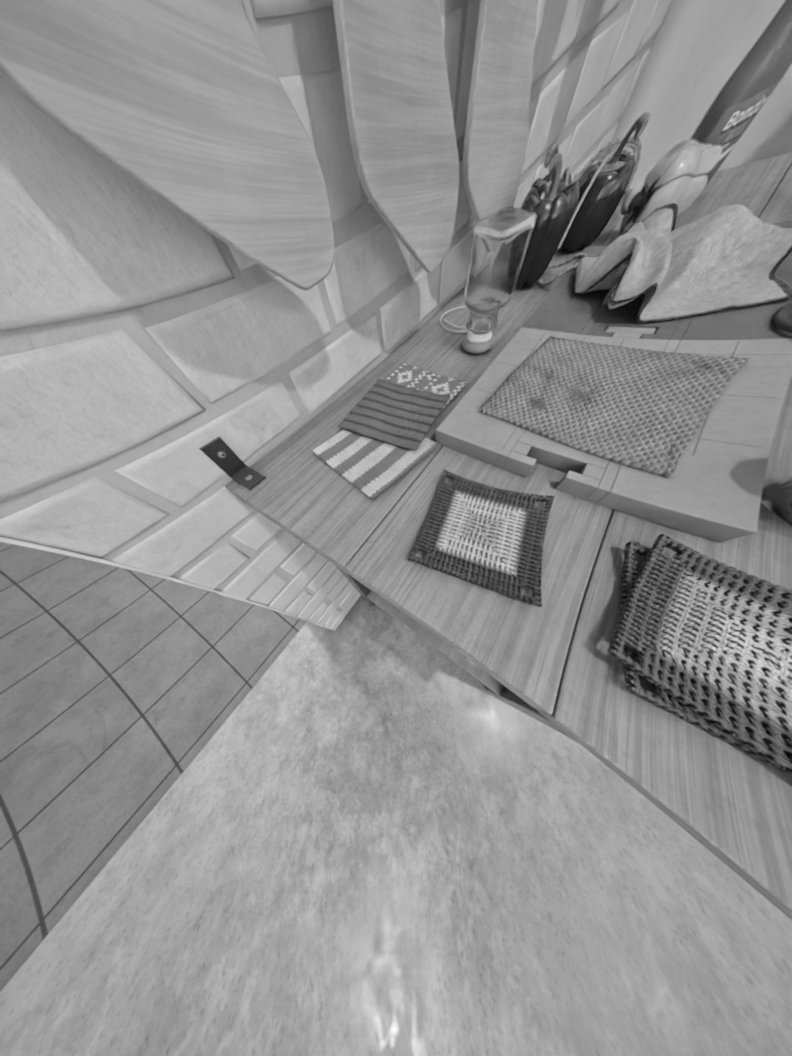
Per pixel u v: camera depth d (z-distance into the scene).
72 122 0.142
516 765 0.703
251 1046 0.588
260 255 0.199
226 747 0.761
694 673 0.177
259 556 0.405
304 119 0.247
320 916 0.626
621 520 0.242
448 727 0.743
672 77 0.863
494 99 0.346
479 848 0.646
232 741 0.766
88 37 0.143
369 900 0.627
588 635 0.194
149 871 0.683
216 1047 0.593
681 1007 0.588
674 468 0.240
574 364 0.337
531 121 0.526
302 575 0.536
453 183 0.331
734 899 0.634
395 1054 0.572
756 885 0.155
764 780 0.161
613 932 0.610
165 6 0.155
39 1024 0.633
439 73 0.272
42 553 1.133
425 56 0.257
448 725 0.745
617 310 0.396
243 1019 0.598
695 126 0.879
